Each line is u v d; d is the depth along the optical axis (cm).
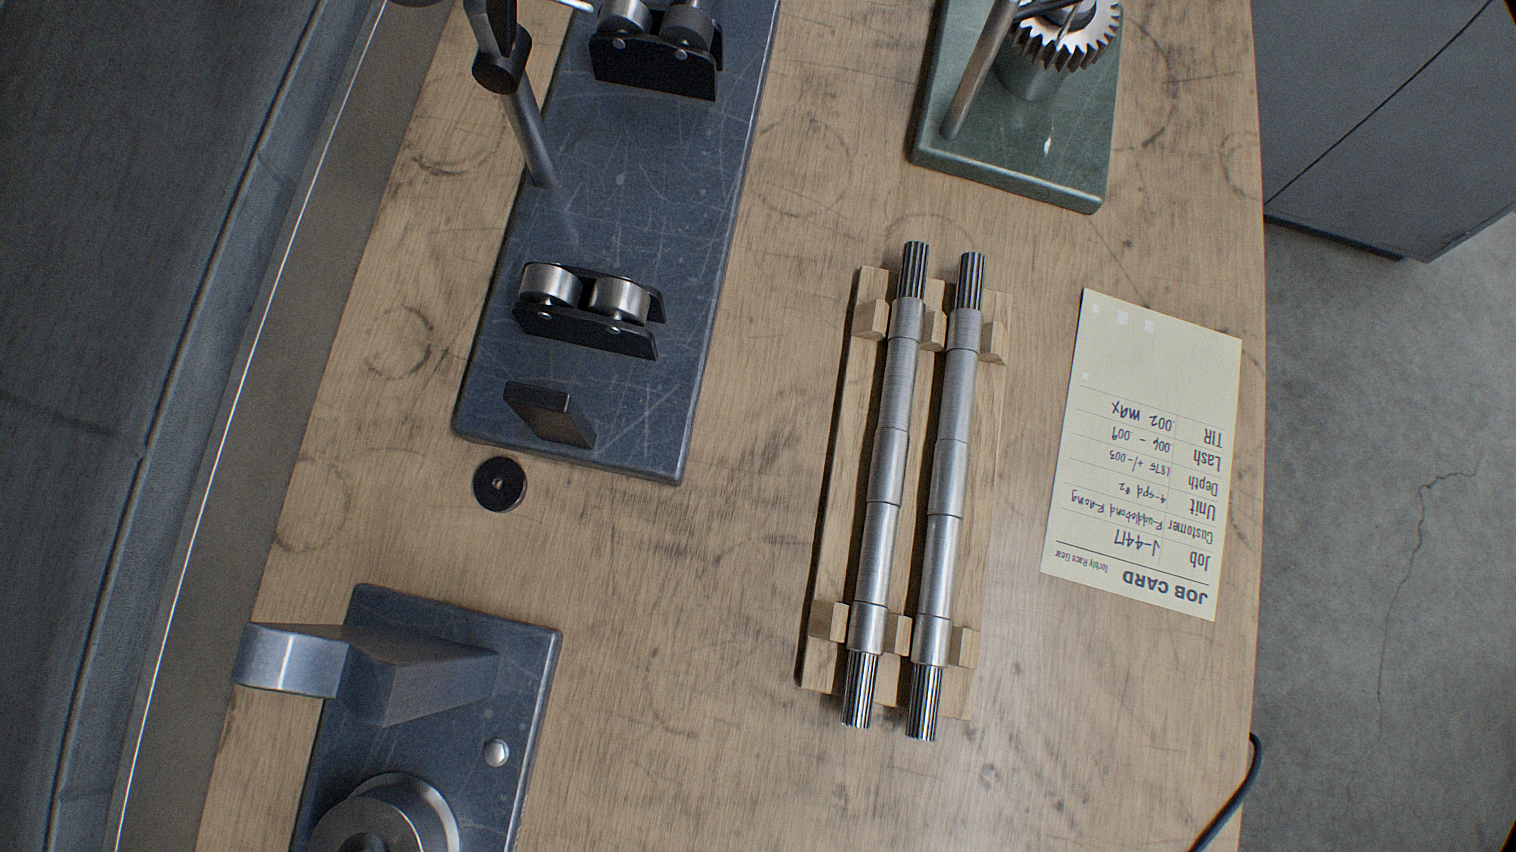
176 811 46.2
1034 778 50.4
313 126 54.1
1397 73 107.8
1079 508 54.7
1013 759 50.7
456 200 60.5
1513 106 101.7
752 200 60.5
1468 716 134.4
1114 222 60.3
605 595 53.2
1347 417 149.8
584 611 53.0
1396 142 121.5
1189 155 61.9
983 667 52.1
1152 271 59.3
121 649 43.6
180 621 44.8
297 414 54.3
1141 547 54.0
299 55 50.6
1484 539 143.3
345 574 53.5
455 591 53.2
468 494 54.9
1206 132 62.5
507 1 39.3
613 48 55.9
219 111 44.2
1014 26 54.1
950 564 50.3
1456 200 128.6
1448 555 142.6
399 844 42.4
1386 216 140.3
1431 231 139.5
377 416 56.2
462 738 48.7
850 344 56.5
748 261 59.3
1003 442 55.9
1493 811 129.0
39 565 36.4
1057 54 53.7
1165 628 52.7
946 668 51.0
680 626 52.7
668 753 50.8
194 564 45.4
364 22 54.1
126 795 41.3
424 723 48.8
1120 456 55.6
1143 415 56.4
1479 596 140.4
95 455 39.5
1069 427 56.1
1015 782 50.3
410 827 42.6
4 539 33.9
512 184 60.8
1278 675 137.4
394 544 54.0
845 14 64.9
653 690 51.7
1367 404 150.5
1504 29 89.1
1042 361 57.4
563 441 51.9
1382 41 103.5
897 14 64.9
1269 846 129.9
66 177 34.2
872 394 55.5
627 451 52.8
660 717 51.3
